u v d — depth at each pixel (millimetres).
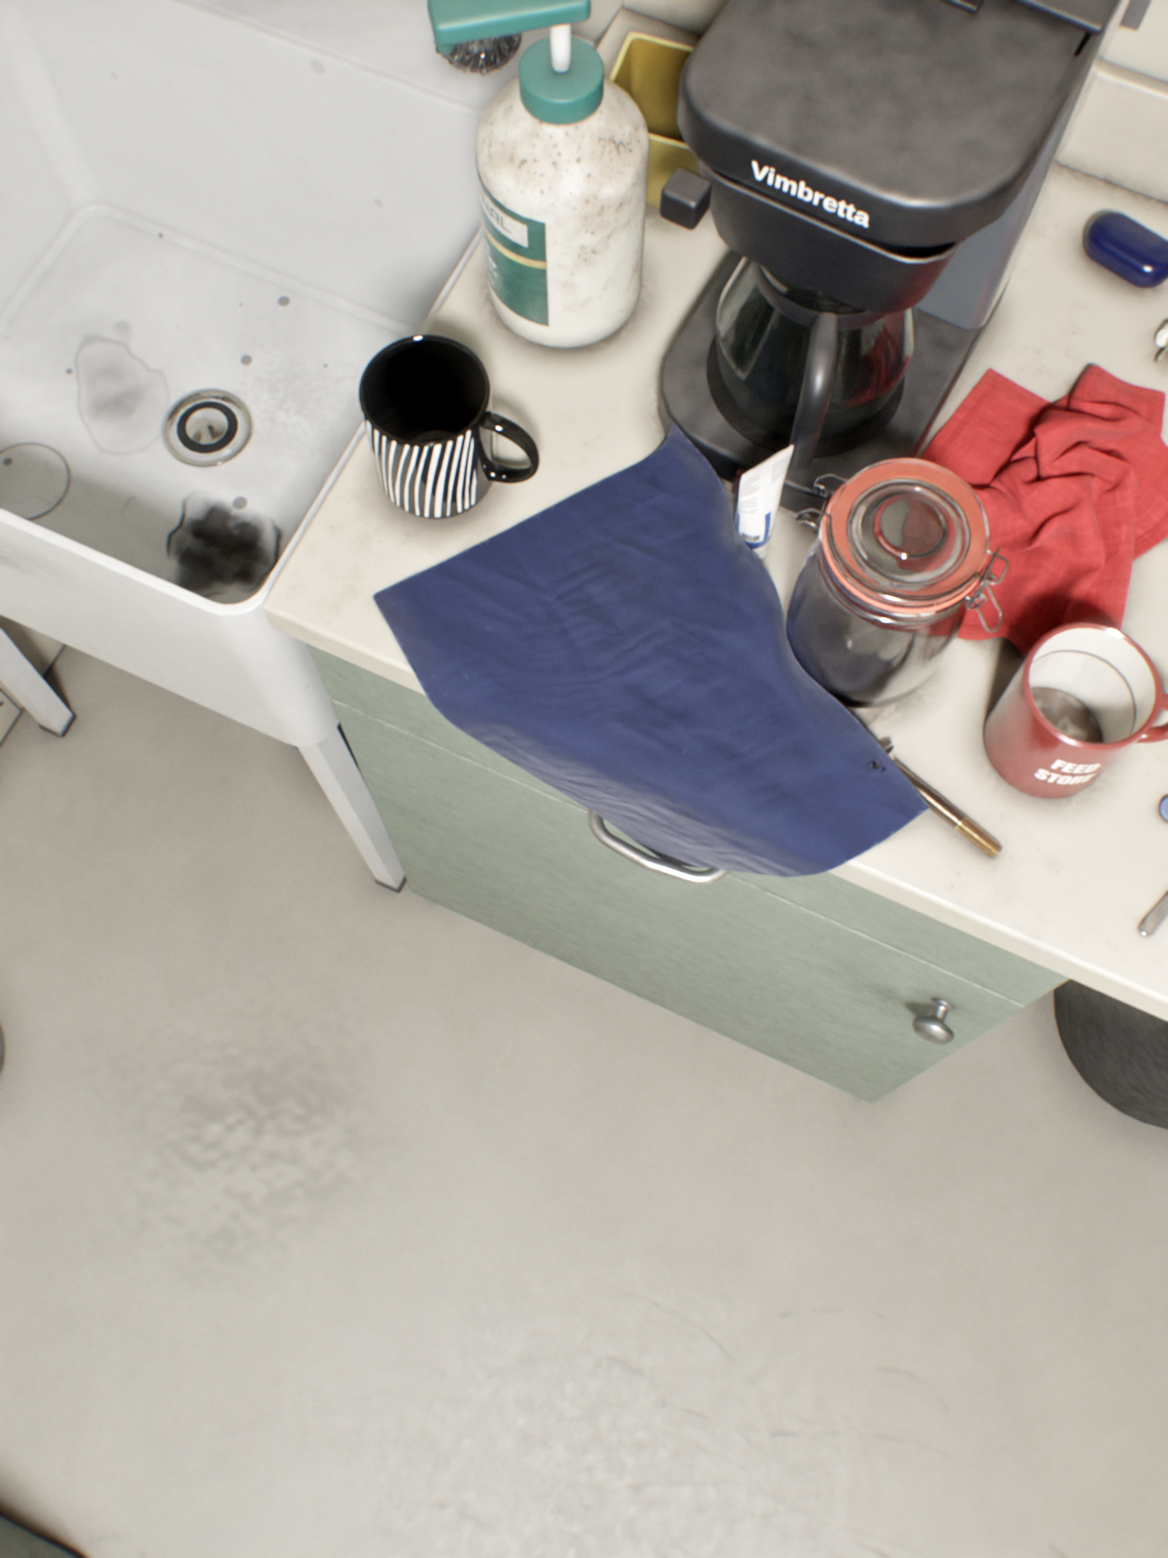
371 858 1731
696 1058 1773
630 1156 1732
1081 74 751
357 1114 1746
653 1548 1591
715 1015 1607
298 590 975
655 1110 1751
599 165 894
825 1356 1659
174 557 1385
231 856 1855
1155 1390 1650
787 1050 1605
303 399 1447
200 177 1409
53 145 1443
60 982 1798
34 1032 1776
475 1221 1706
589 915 1445
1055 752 857
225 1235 1698
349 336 1473
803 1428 1633
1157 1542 1597
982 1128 1747
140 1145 1732
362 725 1196
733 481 991
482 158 912
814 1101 1756
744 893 1145
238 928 1823
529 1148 1735
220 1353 1654
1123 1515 1606
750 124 728
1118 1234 1707
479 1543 1591
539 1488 1610
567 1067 1768
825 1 757
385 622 968
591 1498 1607
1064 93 740
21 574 1185
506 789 1178
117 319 1477
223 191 1412
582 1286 1682
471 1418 1633
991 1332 1669
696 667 953
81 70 1347
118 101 1363
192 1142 1733
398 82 1189
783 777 930
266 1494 1605
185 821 1870
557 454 1013
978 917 903
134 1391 1640
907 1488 1613
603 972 1667
